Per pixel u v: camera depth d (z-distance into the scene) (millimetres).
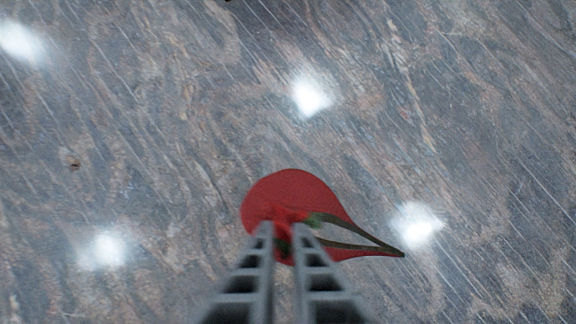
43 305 562
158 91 613
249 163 585
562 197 552
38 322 558
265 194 174
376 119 587
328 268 88
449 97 587
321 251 97
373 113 589
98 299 560
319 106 595
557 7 604
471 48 599
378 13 618
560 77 584
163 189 584
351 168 575
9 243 581
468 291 536
